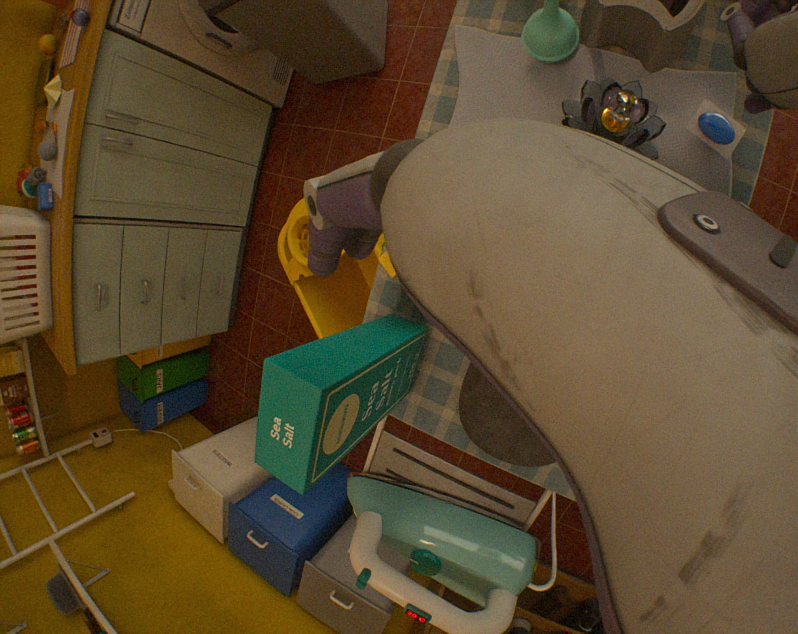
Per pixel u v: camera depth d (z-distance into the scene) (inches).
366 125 50.91
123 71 30.18
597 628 43.17
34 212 33.61
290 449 8.32
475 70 12.44
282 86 53.71
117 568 37.99
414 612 11.21
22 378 40.28
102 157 32.61
